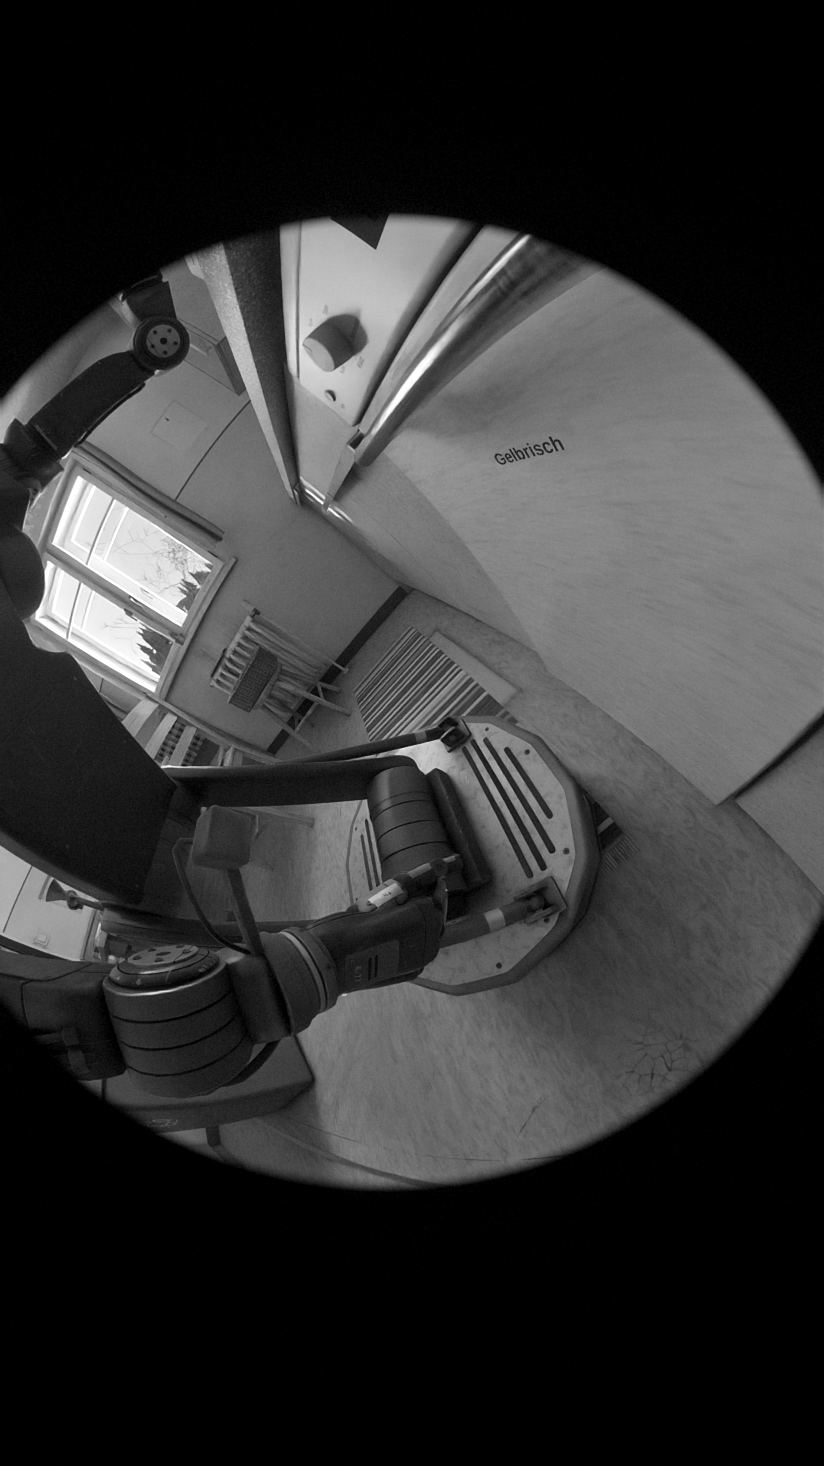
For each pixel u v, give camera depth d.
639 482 0.089
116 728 0.266
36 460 0.118
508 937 0.266
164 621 1.346
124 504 0.909
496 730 0.456
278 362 0.178
